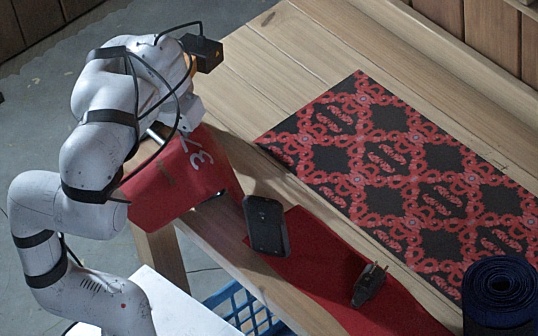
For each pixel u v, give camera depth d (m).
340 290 2.383
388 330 2.322
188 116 2.315
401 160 2.546
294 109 2.656
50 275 2.281
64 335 2.421
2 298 3.594
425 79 2.668
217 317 2.581
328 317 2.352
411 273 2.391
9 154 3.904
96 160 2.082
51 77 4.076
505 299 2.185
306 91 2.682
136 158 2.621
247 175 2.566
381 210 2.479
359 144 2.581
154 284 2.644
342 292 2.380
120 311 2.274
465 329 2.256
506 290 2.197
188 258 3.610
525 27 2.455
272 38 2.781
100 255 3.647
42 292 2.296
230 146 2.615
